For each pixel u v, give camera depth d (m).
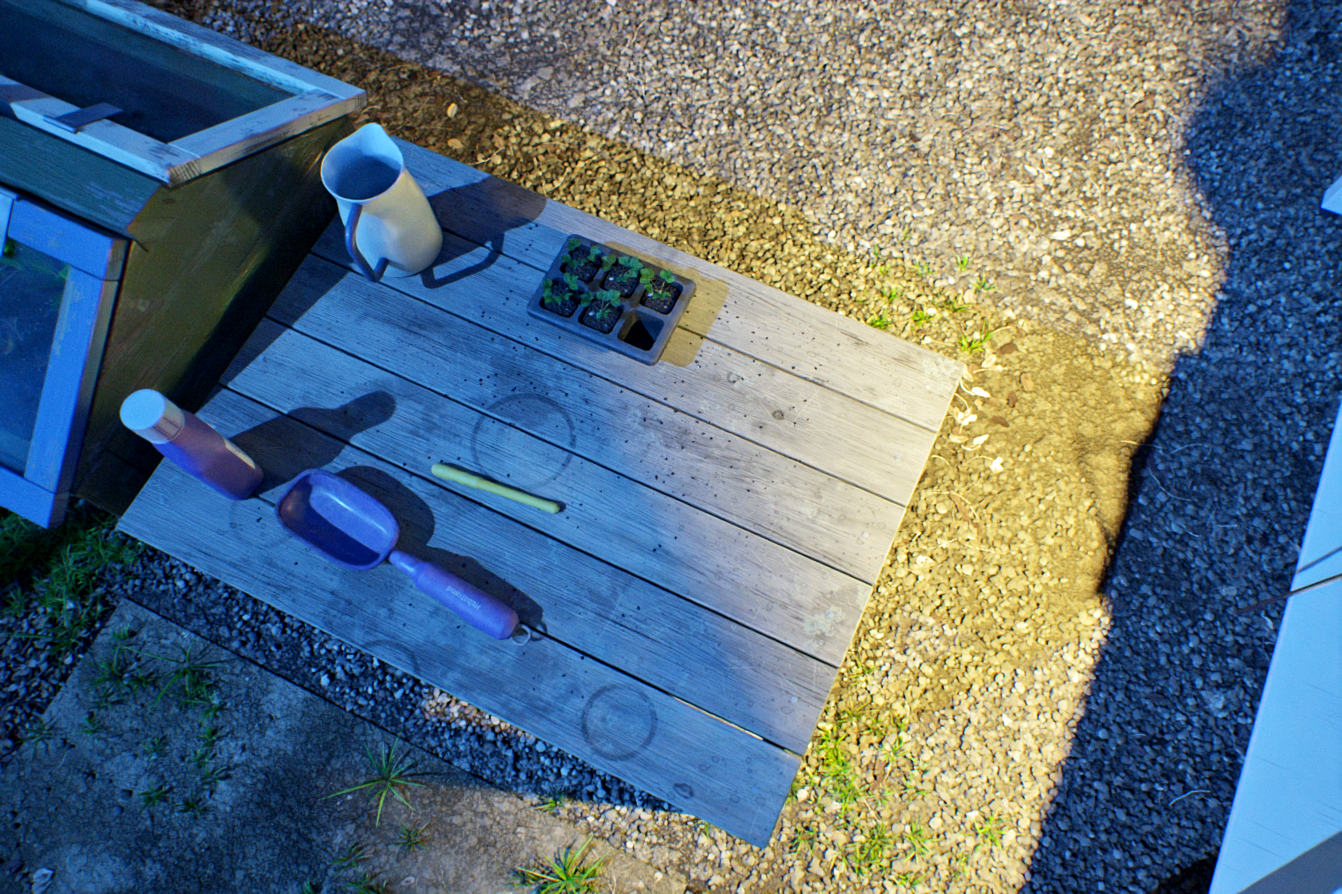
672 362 1.155
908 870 1.674
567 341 1.166
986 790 1.717
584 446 1.119
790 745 1.001
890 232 2.133
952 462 1.940
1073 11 2.337
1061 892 1.662
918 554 1.866
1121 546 1.878
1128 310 2.055
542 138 2.214
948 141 2.204
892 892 1.657
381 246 1.131
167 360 1.135
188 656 1.815
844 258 2.101
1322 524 1.642
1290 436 1.950
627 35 2.317
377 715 1.779
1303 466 1.934
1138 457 1.940
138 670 1.810
